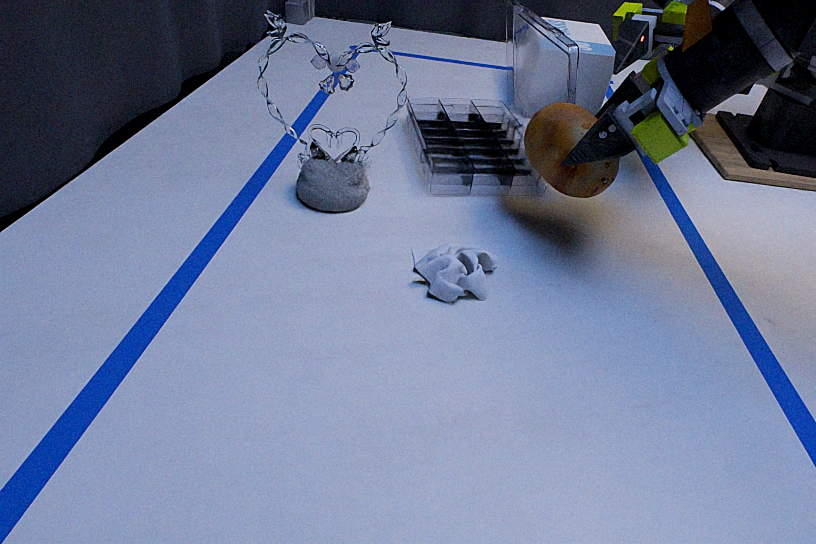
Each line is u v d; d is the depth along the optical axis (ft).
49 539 0.807
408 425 1.025
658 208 1.832
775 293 1.496
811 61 2.013
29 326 1.134
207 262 1.360
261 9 2.982
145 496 0.870
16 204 1.452
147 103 2.043
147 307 1.212
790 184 2.048
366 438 0.994
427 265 1.335
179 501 0.868
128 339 1.130
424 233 1.567
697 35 1.207
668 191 1.942
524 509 0.914
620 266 1.529
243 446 0.956
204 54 2.414
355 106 2.312
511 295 1.375
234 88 2.336
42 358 1.071
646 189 1.940
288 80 2.485
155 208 1.533
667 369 1.216
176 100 4.098
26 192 1.468
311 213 1.594
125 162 1.726
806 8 1.071
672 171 2.086
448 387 1.110
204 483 0.896
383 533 0.858
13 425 0.949
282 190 1.684
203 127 1.992
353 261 1.425
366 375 1.114
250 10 2.796
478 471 0.962
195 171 1.725
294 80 2.493
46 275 1.265
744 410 1.142
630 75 1.489
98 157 2.889
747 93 2.985
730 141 2.311
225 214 1.543
